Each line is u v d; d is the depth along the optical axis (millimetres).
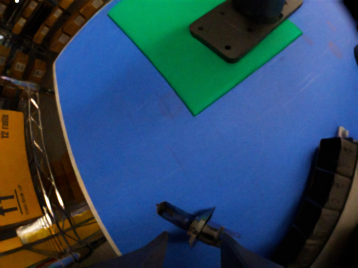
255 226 106
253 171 115
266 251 94
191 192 137
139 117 165
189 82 139
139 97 167
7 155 189
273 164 107
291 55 98
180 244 135
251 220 109
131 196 163
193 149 139
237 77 121
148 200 154
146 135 160
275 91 109
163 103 155
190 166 139
